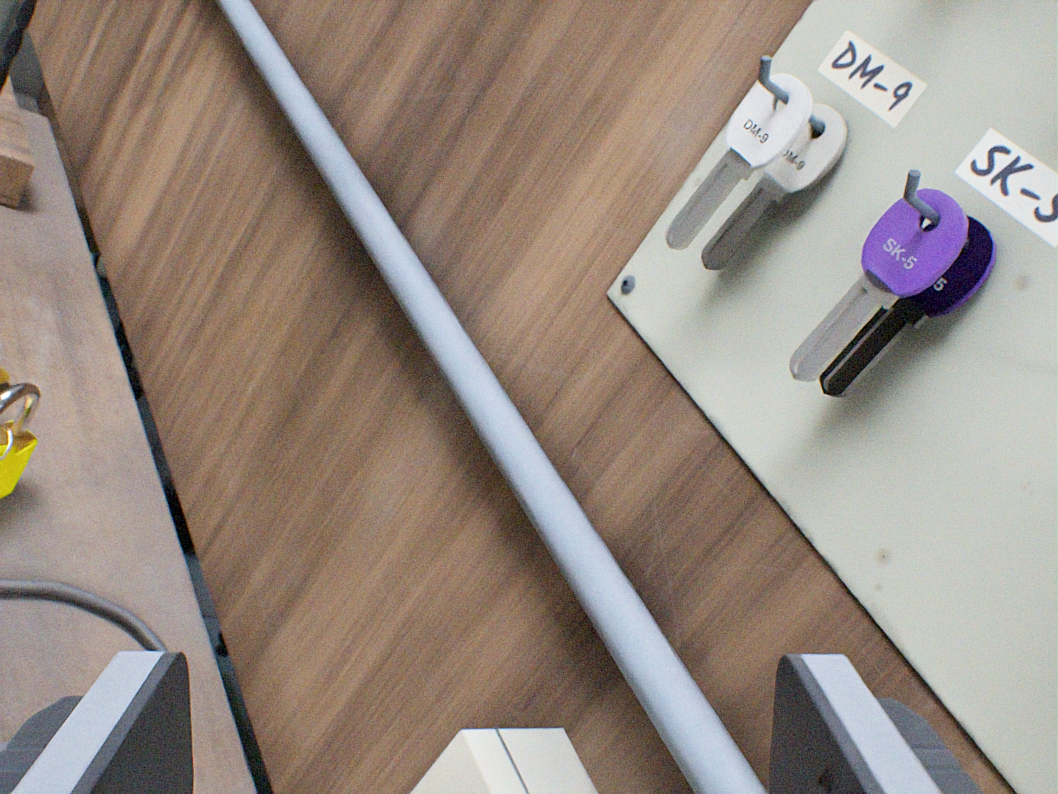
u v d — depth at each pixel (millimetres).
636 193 364
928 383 275
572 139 393
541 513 343
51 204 744
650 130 365
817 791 116
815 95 316
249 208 570
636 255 357
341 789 422
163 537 549
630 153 370
